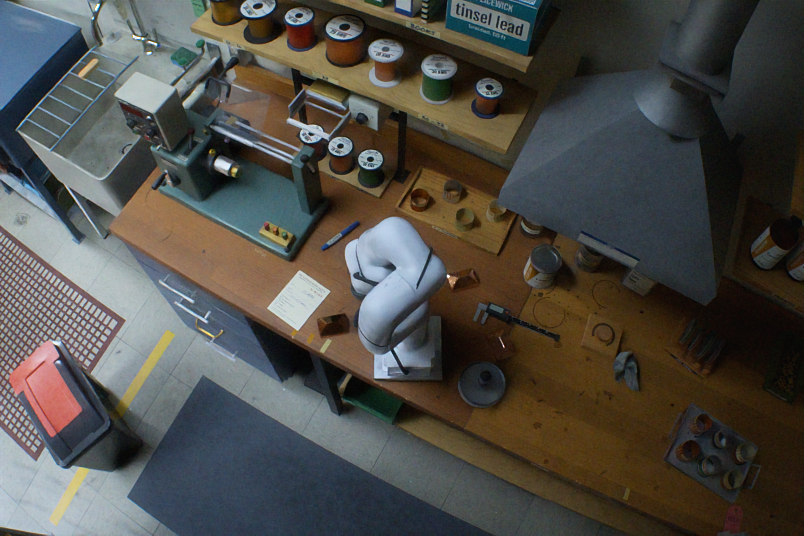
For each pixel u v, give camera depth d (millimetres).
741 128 1188
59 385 1810
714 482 1385
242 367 2396
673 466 1407
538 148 1168
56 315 2458
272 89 1953
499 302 1625
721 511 1349
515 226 1737
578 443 1446
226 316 1813
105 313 2475
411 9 1118
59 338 2410
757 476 1355
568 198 1119
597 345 1549
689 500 1368
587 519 2136
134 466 2173
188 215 1726
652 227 1075
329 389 1973
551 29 1265
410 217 1736
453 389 1509
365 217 1737
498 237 1711
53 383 1816
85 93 2156
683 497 1372
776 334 1591
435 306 1615
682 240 1060
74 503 2073
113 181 1833
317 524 2111
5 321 2430
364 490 2181
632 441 1447
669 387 1516
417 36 1490
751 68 1054
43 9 2317
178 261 1654
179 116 1506
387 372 1477
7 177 2615
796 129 1096
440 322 1574
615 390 1513
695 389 1513
